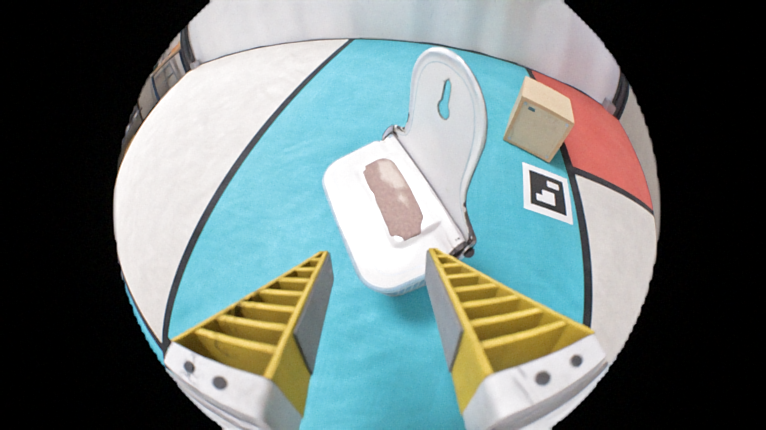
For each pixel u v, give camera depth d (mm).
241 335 56
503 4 355
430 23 476
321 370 171
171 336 164
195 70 622
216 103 408
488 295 74
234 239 237
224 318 55
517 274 214
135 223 246
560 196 263
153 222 248
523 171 285
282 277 81
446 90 384
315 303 76
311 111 355
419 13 452
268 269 220
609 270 203
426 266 106
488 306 65
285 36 569
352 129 326
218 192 273
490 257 225
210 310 192
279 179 281
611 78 340
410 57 464
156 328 161
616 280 194
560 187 271
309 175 283
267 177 283
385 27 512
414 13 454
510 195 264
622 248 216
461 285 82
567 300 193
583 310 184
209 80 503
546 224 243
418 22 476
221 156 310
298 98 380
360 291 210
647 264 189
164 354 142
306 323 64
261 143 319
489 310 65
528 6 327
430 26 484
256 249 231
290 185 275
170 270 211
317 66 451
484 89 394
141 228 241
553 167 291
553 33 358
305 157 299
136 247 221
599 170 293
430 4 426
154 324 163
